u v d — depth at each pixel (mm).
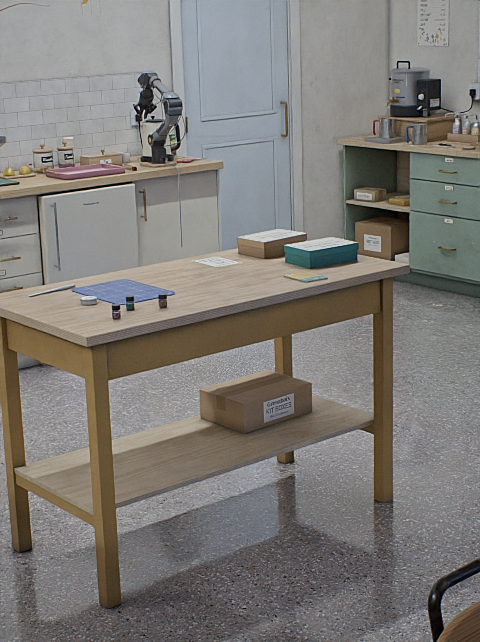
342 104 7960
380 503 4439
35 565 4038
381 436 4386
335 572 3923
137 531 4271
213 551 4099
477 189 7129
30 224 6035
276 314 3970
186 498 4539
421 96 7587
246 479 4699
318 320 4093
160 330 3688
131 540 4202
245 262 4363
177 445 4215
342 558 4018
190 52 7144
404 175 8220
